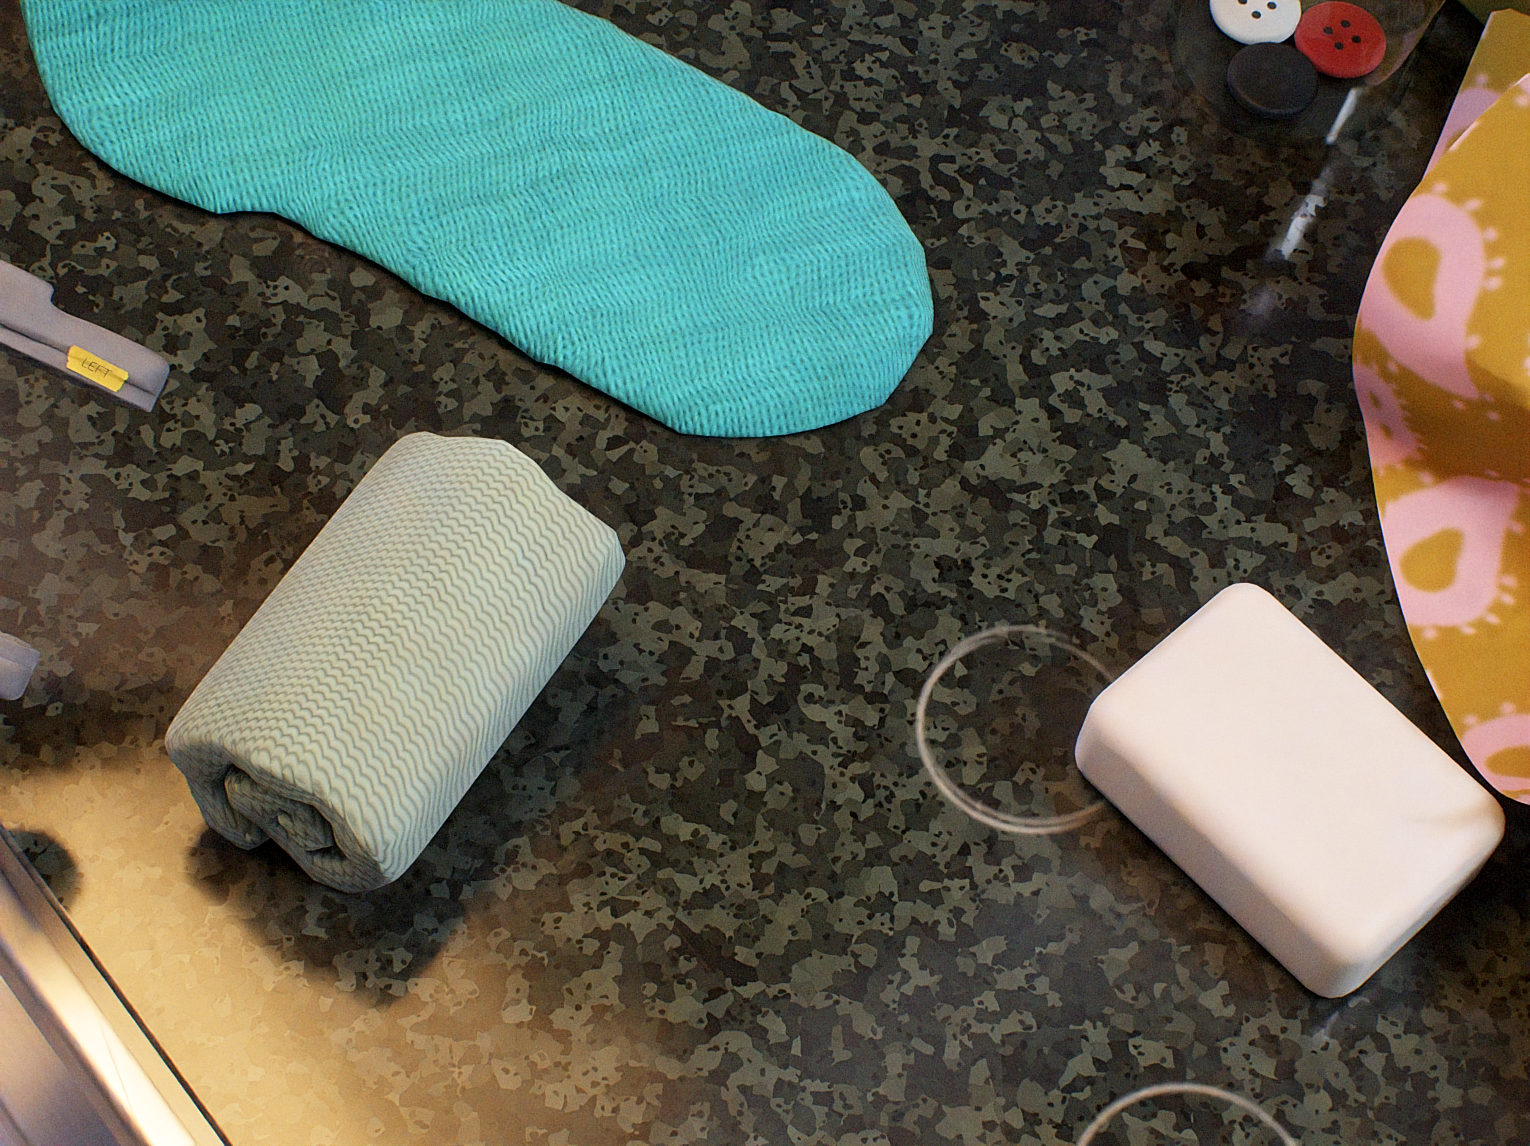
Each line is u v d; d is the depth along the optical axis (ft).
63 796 2.288
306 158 2.521
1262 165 2.636
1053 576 2.443
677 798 2.331
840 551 2.436
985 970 2.292
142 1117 2.303
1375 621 2.451
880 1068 2.252
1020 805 2.353
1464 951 2.333
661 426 2.471
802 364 2.476
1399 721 2.301
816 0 2.671
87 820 2.282
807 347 2.483
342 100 2.549
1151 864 2.342
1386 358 2.395
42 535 2.381
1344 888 2.235
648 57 2.591
